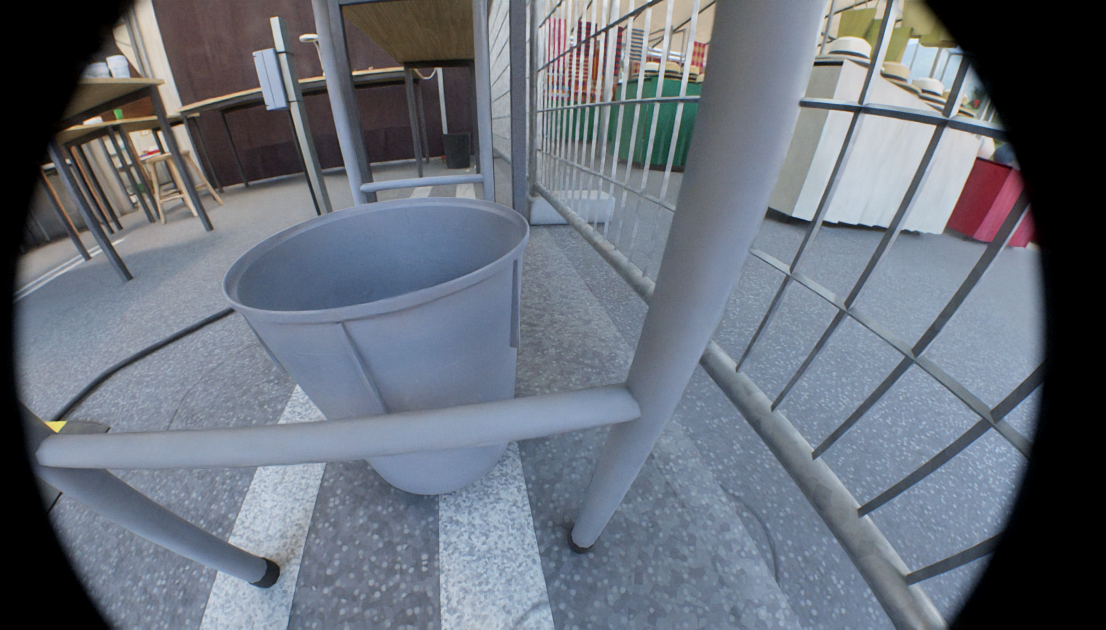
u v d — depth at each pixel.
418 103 2.581
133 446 0.089
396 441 0.107
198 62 1.827
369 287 0.345
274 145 2.479
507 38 1.181
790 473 0.198
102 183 1.974
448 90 2.561
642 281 0.411
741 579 0.238
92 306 0.661
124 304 0.664
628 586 0.244
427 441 0.109
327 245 0.290
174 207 2.104
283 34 0.467
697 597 0.230
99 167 1.996
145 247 1.141
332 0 0.553
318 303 0.292
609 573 0.254
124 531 0.225
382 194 1.588
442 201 0.321
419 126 2.713
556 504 0.312
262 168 2.573
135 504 0.123
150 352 0.490
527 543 0.278
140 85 0.750
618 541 0.278
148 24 1.487
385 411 0.190
